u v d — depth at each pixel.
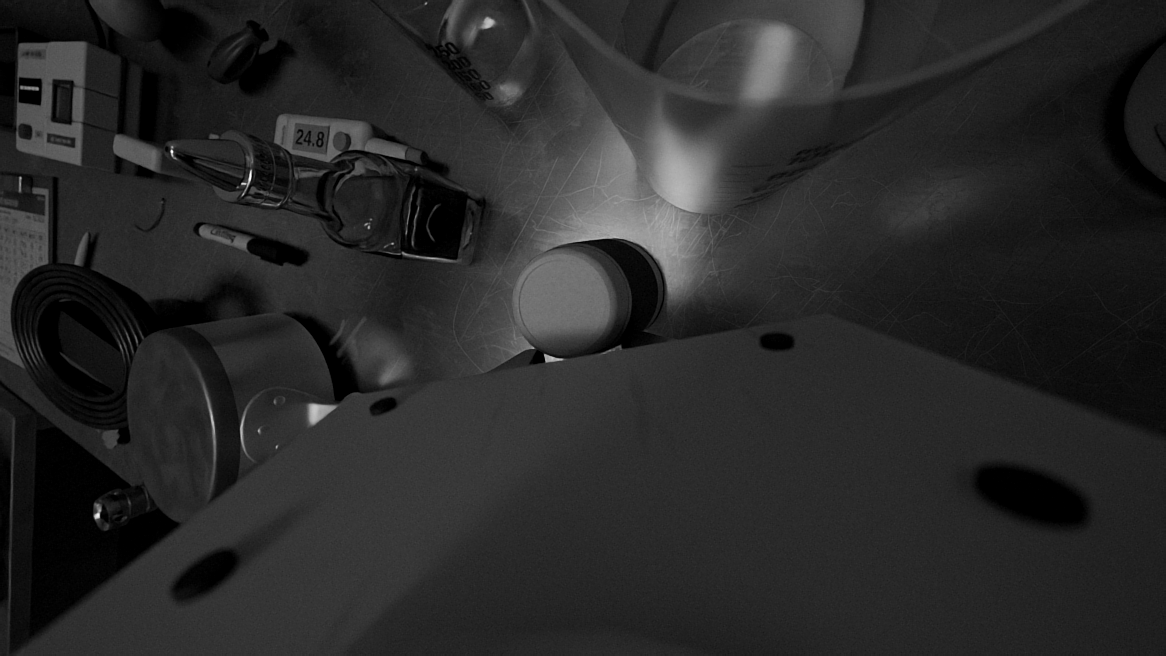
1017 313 0.164
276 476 0.064
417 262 0.283
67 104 0.392
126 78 0.389
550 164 0.240
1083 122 0.154
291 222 0.333
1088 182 0.154
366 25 0.291
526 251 0.249
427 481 0.053
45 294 0.349
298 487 0.059
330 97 0.309
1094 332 0.155
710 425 0.051
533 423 0.062
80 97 0.365
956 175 0.169
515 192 0.250
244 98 0.349
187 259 0.395
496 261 0.258
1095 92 0.152
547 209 0.243
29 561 0.932
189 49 0.377
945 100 0.169
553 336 0.132
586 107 0.230
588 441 0.053
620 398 0.064
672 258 0.216
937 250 0.173
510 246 0.254
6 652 0.937
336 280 0.316
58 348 0.376
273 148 0.141
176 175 0.311
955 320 0.171
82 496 1.530
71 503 1.504
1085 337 0.156
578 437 0.055
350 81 0.300
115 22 0.357
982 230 0.167
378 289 0.299
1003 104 0.162
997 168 0.164
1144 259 0.149
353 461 0.063
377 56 0.289
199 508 0.248
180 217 0.397
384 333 0.299
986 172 0.165
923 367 0.053
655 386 0.065
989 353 0.168
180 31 0.381
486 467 0.053
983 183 0.166
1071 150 0.155
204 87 0.371
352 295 0.310
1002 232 0.164
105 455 0.484
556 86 0.237
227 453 0.240
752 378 0.061
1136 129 0.144
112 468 0.478
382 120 0.290
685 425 0.052
